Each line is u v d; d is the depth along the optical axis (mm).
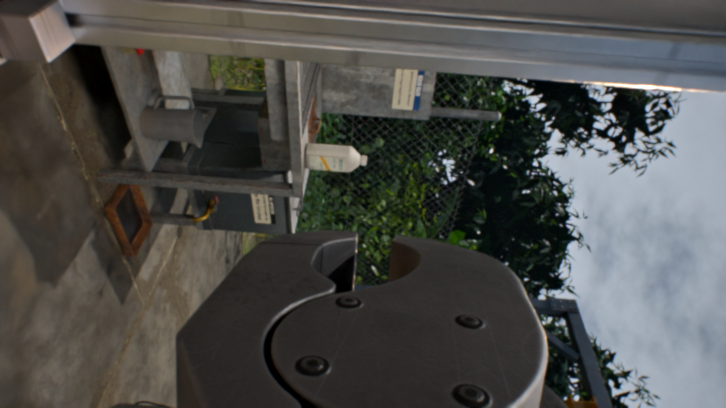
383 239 4221
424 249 134
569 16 396
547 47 376
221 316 83
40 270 1547
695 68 391
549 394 90
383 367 71
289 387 66
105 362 2003
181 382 72
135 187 2089
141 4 370
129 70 1662
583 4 391
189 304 2948
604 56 388
